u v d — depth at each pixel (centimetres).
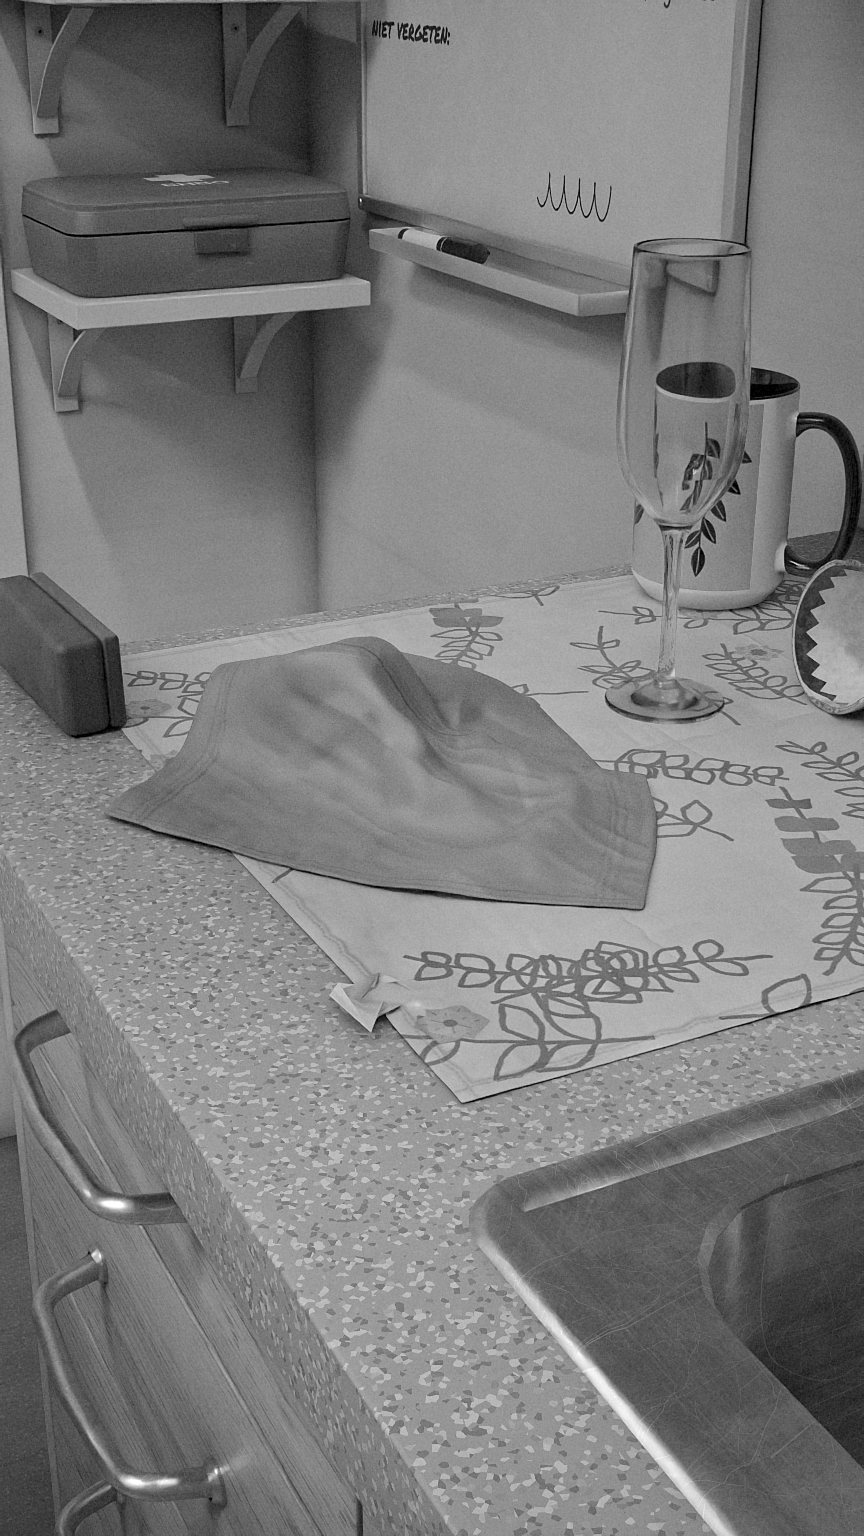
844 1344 59.8
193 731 85.4
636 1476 45.9
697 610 104.0
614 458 146.5
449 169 160.1
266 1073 61.9
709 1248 53.8
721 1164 57.1
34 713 90.3
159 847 77.2
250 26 180.1
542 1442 46.9
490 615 103.1
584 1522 44.5
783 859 76.3
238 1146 58.2
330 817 79.1
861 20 112.7
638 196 135.5
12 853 76.6
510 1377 49.0
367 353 183.6
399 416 179.7
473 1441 46.9
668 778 83.5
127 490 191.8
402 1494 47.0
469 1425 47.4
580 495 152.1
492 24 149.5
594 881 73.7
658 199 133.3
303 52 183.3
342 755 80.9
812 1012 65.6
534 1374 49.1
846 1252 58.5
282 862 75.4
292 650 98.1
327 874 74.2
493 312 159.6
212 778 82.8
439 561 177.6
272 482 198.8
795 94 119.4
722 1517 44.3
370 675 80.6
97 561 193.2
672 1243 53.7
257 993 66.6
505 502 163.8
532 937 70.1
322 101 182.5
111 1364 95.3
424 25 159.5
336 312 188.5
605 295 137.0
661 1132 58.4
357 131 173.8
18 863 75.8
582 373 148.5
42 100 172.0
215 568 199.5
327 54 179.6
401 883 73.2
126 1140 83.7
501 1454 46.5
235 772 83.1
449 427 170.8
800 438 125.2
